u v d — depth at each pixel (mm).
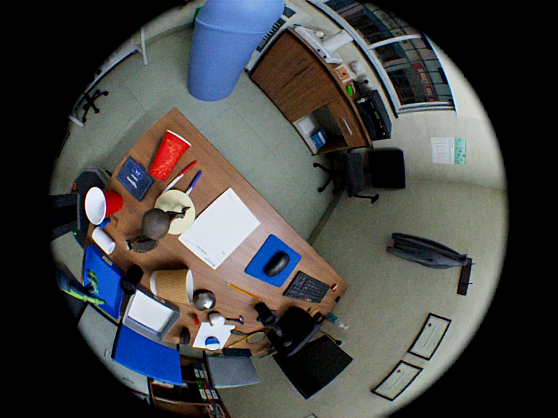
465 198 401
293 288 550
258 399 401
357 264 1037
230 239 382
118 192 188
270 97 1044
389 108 718
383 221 1100
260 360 815
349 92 637
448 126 324
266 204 439
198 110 798
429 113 423
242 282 427
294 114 1098
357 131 853
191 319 328
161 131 233
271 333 513
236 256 406
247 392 495
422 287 497
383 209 1174
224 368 462
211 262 356
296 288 551
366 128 813
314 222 1663
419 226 773
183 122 261
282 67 679
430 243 561
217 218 354
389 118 754
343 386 313
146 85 423
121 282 151
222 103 888
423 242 610
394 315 533
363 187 1414
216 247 361
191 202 301
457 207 476
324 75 598
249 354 445
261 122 1119
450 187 594
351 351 536
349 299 871
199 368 777
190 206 302
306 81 718
